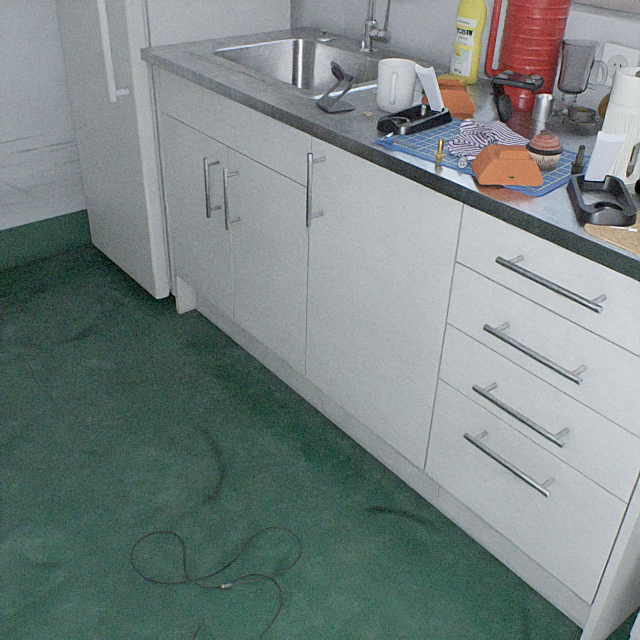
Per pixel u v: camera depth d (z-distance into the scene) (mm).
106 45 2010
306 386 2085
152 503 1760
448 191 1271
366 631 1489
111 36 2091
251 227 1914
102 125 2347
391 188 1442
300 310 1855
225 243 2054
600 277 1133
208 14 2121
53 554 1626
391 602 1548
